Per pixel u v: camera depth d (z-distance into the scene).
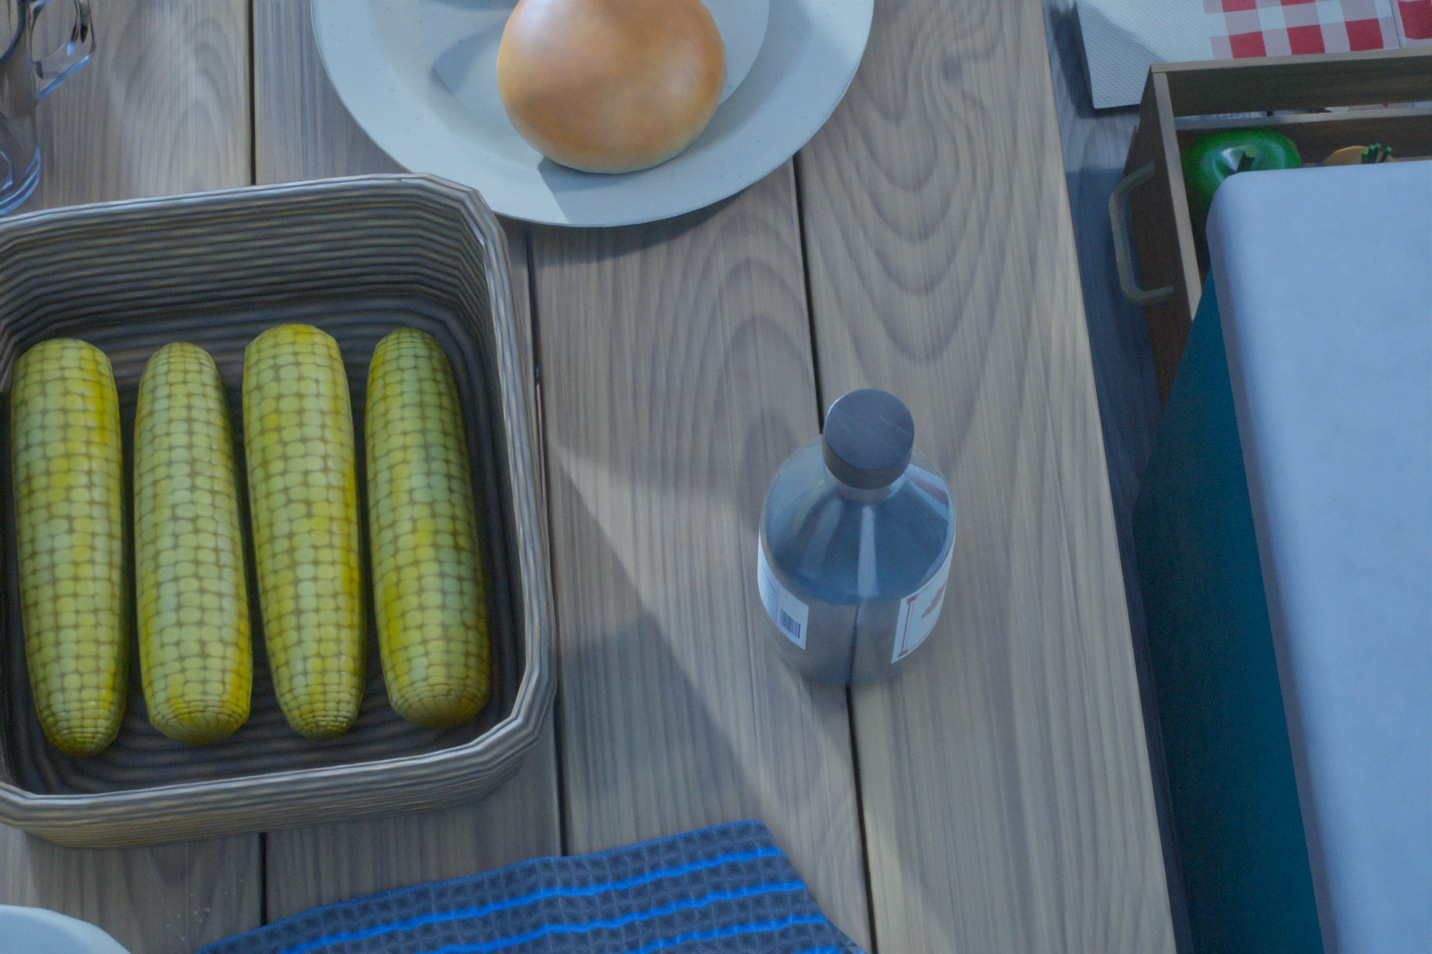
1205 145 1.955
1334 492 1.537
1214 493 1.672
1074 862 1.266
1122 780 1.282
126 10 1.437
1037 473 1.341
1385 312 1.580
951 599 1.315
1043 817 1.274
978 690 1.298
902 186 1.401
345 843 1.267
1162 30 2.069
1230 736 1.672
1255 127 1.966
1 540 1.311
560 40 1.367
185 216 1.302
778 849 1.257
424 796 1.234
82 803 1.188
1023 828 1.272
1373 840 1.460
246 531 1.318
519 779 1.279
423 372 1.311
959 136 1.413
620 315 1.372
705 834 1.263
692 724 1.290
